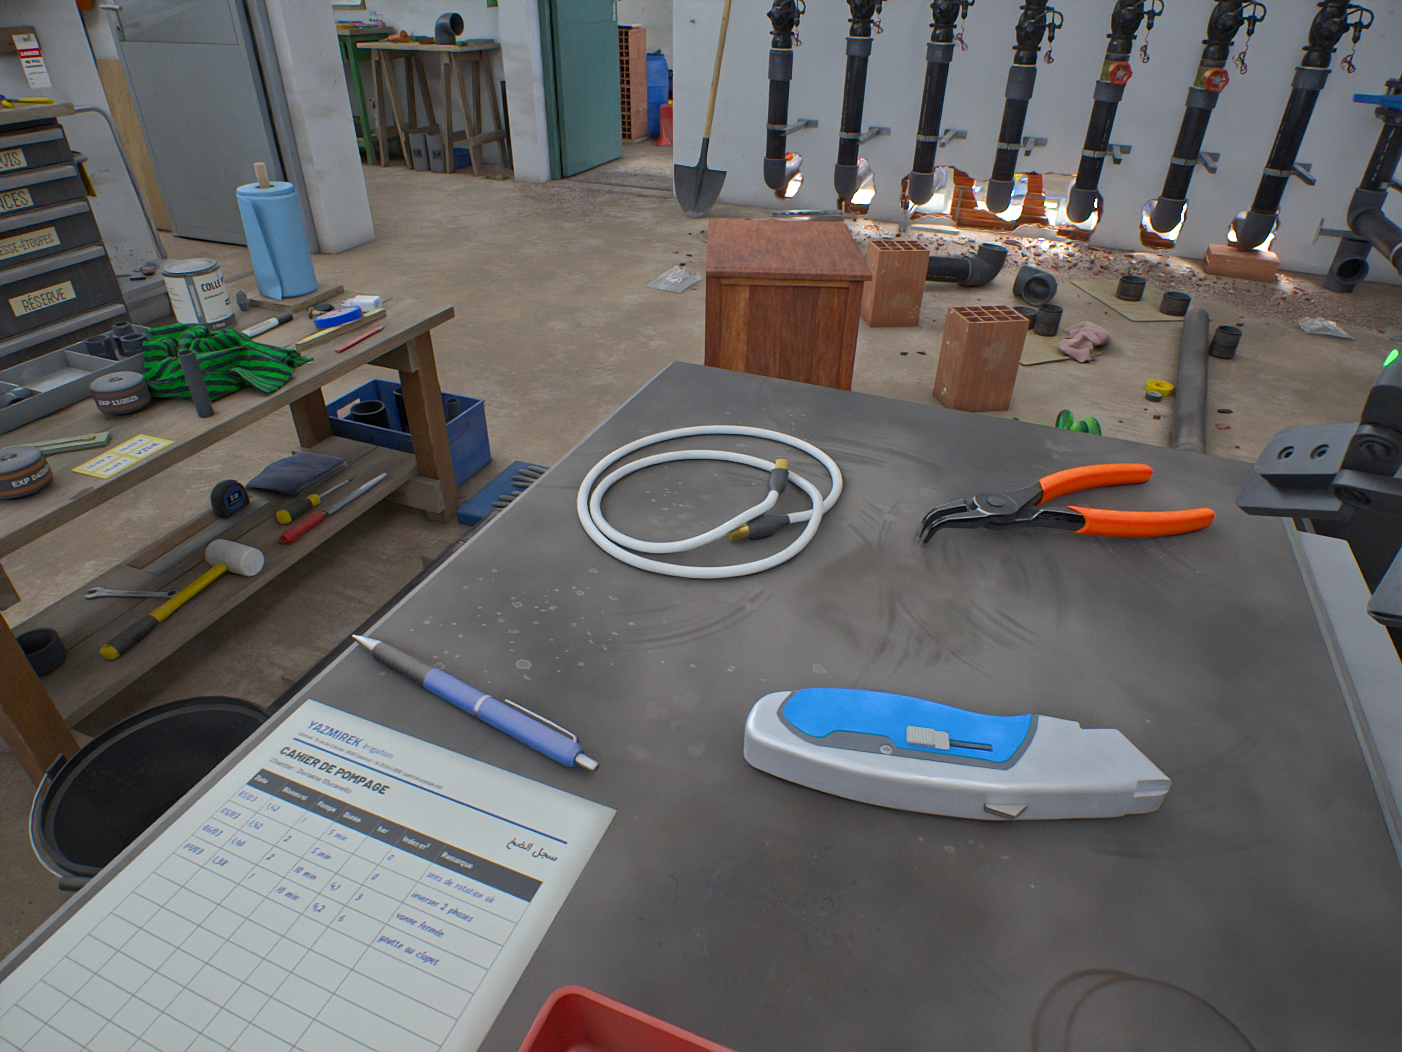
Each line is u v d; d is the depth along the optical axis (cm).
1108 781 29.7
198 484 217.2
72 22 268.0
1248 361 306.2
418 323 174.3
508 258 395.2
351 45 540.1
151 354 145.5
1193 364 278.7
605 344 304.9
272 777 31.7
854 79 418.3
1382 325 345.2
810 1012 24.8
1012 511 45.1
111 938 26.1
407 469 196.2
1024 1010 25.0
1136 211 424.1
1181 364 285.8
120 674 137.2
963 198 458.3
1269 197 378.9
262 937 26.3
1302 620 40.9
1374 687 41.1
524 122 522.2
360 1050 23.6
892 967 26.0
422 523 204.0
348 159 392.5
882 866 29.1
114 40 369.3
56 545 192.9
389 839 29.5
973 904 27.9
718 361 212.7
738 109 470.9
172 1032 23.8
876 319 324.2
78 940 26.0
